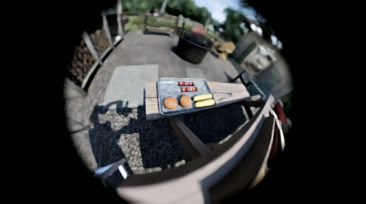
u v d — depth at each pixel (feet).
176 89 1.621
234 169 0.200
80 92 1.432
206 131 2.765
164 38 7.005
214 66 6.265
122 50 4.009
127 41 4.932
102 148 1.308
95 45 1.931
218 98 1.905
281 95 5.249
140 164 1.540
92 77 2.295
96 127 1.538
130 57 3.787
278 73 5.305
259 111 0.693
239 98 2.341
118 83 2.674
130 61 3.598
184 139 0.800
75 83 1.203
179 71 4.203
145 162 1.627
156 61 4.156
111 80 2.618
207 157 0.283
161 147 2.044
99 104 1.956
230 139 0.392
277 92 5.953
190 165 0.251
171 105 1.212
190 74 4.319
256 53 13.928
